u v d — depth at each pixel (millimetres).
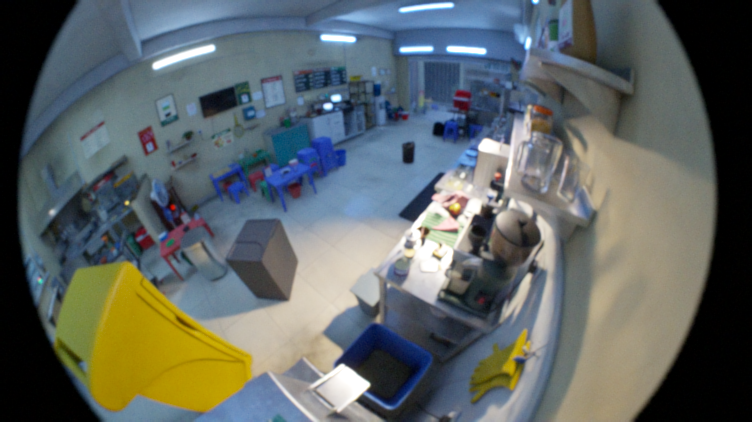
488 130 2868
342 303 1619
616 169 174
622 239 127
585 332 128
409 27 4837
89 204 1059
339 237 2325
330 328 1417
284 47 3363
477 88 9292
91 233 1050
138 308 376
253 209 2892
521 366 228
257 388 222
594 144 277
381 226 2440
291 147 4047
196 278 1742
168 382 303
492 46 3987
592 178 277
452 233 1095
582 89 200
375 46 5344
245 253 1360
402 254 1006
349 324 1447
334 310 1562
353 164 3965
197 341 669
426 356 772
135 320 327
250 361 1066
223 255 2084
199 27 1792
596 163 263
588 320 137
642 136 89
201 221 2262
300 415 190
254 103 3426
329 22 3730
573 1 98
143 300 428
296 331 1381
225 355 843
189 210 2965
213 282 1732
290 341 1298
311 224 2542
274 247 1522
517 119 1012
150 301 463
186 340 588
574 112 428
